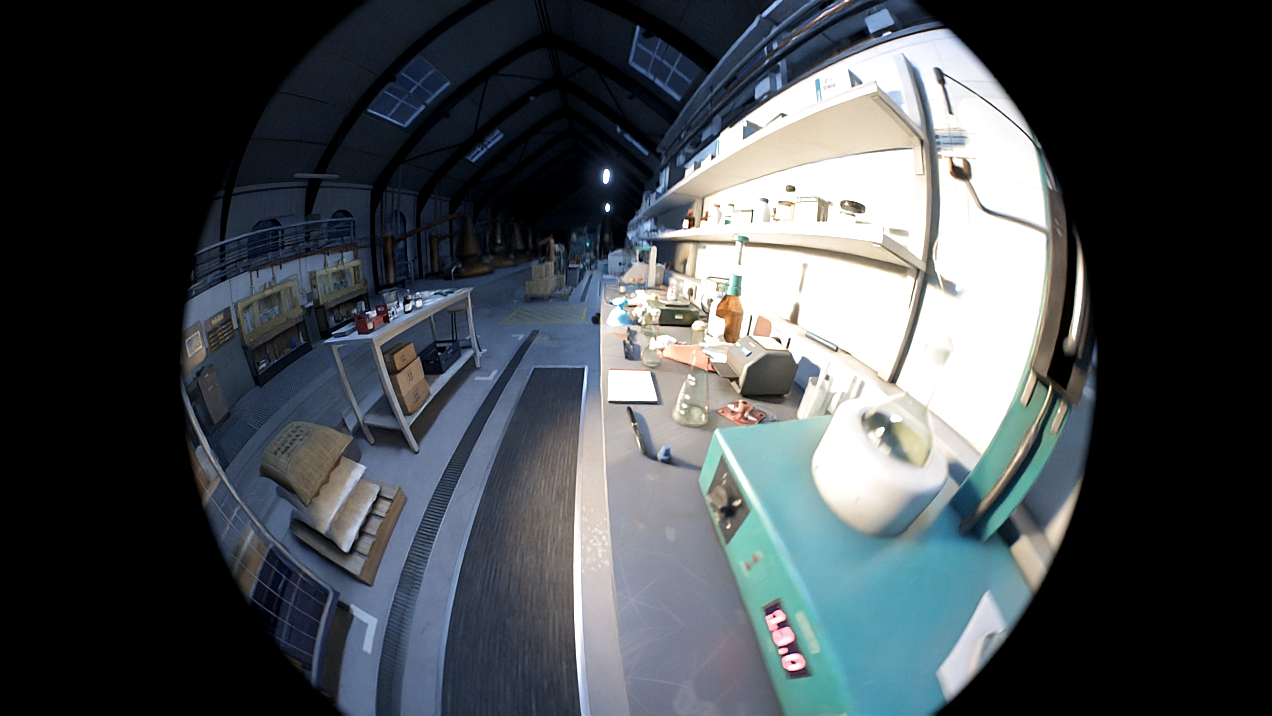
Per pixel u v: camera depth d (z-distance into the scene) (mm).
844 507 183
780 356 556
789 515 197
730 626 172
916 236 303
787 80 591
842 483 190
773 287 948
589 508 1216
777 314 933
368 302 4166
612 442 442
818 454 249
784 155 618
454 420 1684
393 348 1263
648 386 609
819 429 319
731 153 729
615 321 1053
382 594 456
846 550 149
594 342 3315
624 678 122
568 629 637
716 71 1013
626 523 300
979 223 142
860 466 173
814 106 308
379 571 547
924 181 227
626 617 186
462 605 605
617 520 303
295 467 339
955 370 263
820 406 577
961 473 176
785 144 536
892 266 412
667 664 137
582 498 1269
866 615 85
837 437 214
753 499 221
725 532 264
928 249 302
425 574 661
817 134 408
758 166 792
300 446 415
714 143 1303
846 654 63
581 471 1443
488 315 4278
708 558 254
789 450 282
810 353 628
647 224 7534
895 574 106
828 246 551
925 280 323
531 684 383
